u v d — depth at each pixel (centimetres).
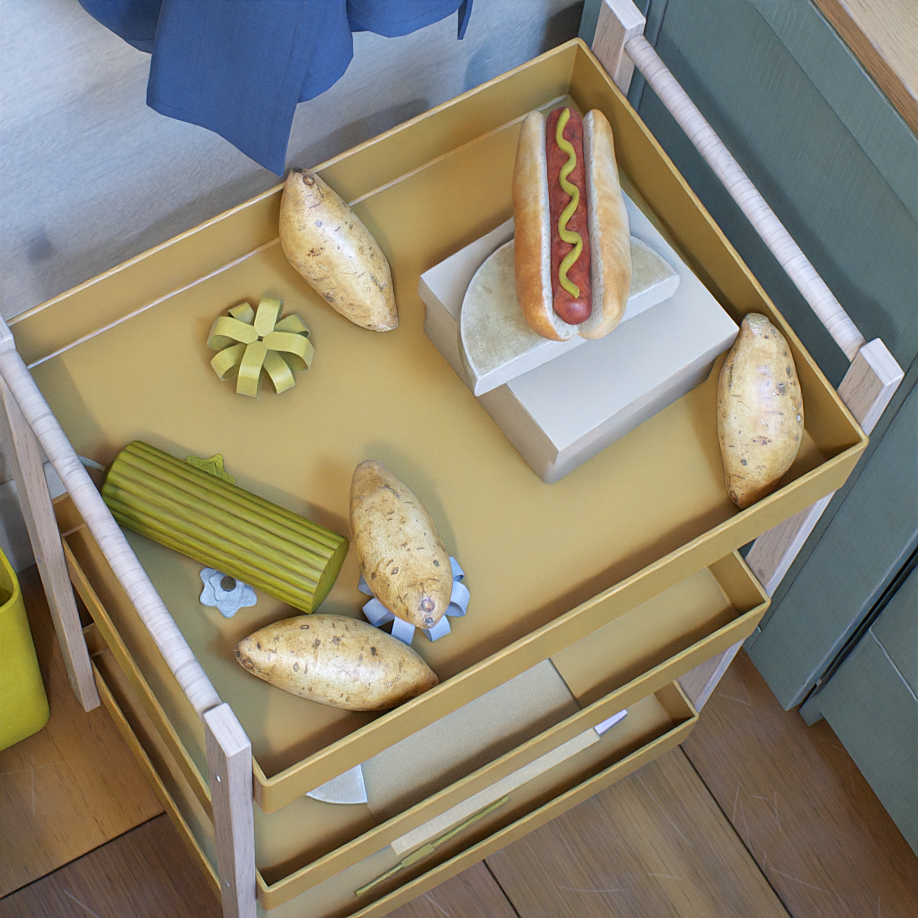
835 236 152.4
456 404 145.2
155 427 143.9
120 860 202.3
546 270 133.1
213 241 145.0
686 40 159.0
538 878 202.8
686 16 157.3
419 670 134.6
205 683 125.8
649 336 139.5
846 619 179.0
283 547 134.6
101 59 150.4
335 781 161.9
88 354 145.8
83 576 164.3
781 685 199.0
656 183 148.5
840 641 183.5
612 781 195.2
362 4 128.5
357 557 134.1
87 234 169.5
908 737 184.0
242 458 143.2
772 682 200.7
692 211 145.4
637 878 203.0
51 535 161.2
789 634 191.7
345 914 190.5
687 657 164.3
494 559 140.9
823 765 207.8
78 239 169.4
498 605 139.7
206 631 138.4
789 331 140.9
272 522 135.4
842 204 149.4
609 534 141.8
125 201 168.4
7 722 199.2
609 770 189.9
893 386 134.0
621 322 139.5
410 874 192.1
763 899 202.4
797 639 190.6
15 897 200.5
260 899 159.6
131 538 140.7
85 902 200.5
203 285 148.1
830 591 179.4
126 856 202.5
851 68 138.7
